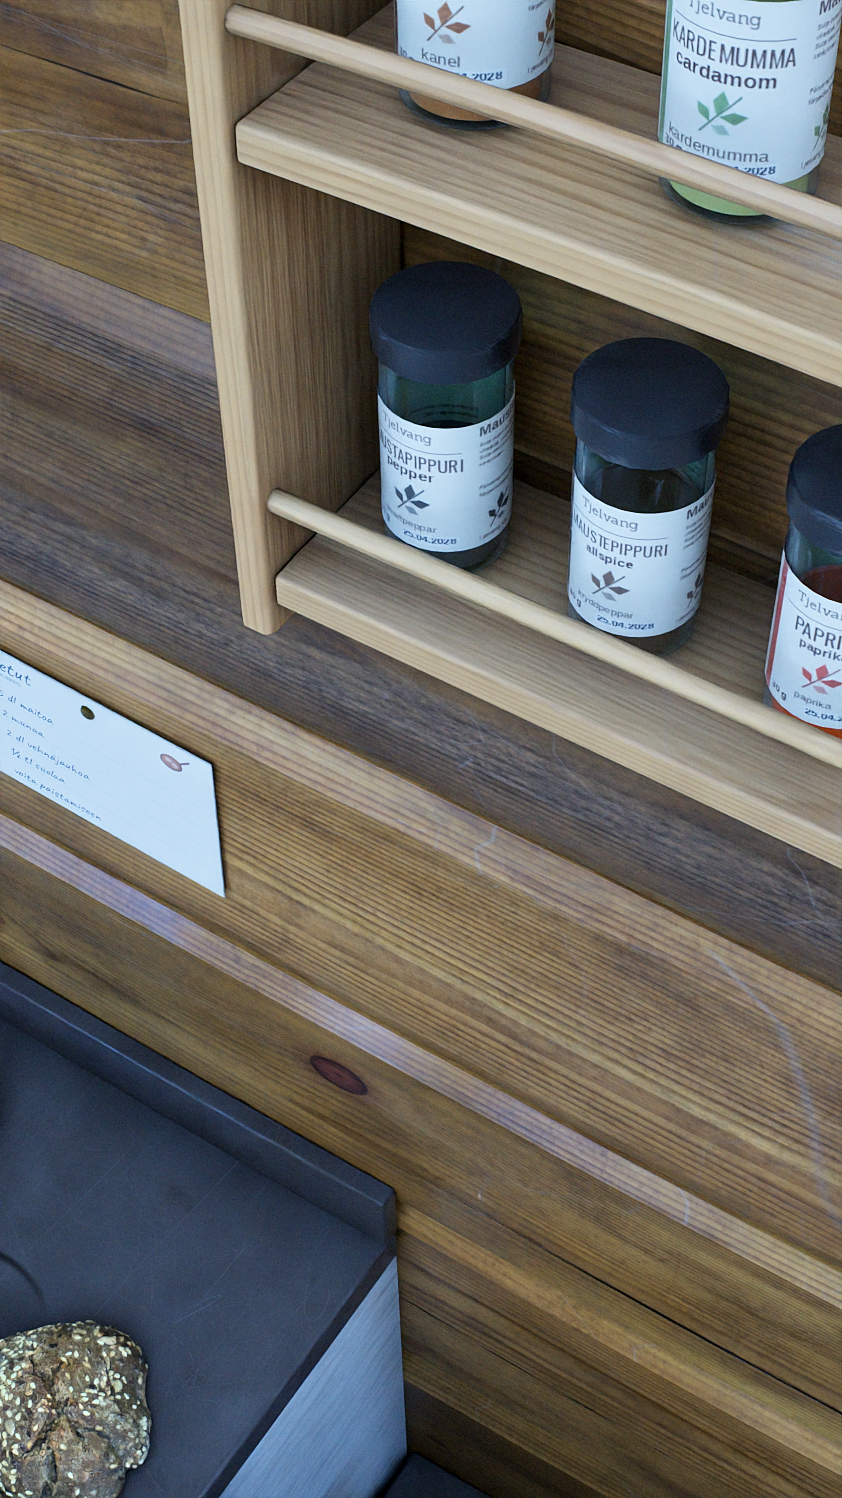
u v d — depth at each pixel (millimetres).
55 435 888
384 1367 1360
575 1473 1367
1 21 727
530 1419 1343
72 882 1177
